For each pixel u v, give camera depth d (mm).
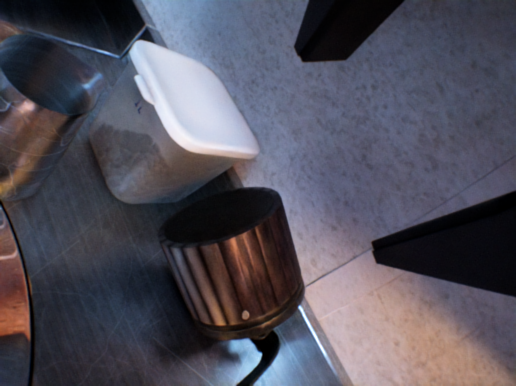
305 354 361
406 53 333
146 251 349
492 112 296
